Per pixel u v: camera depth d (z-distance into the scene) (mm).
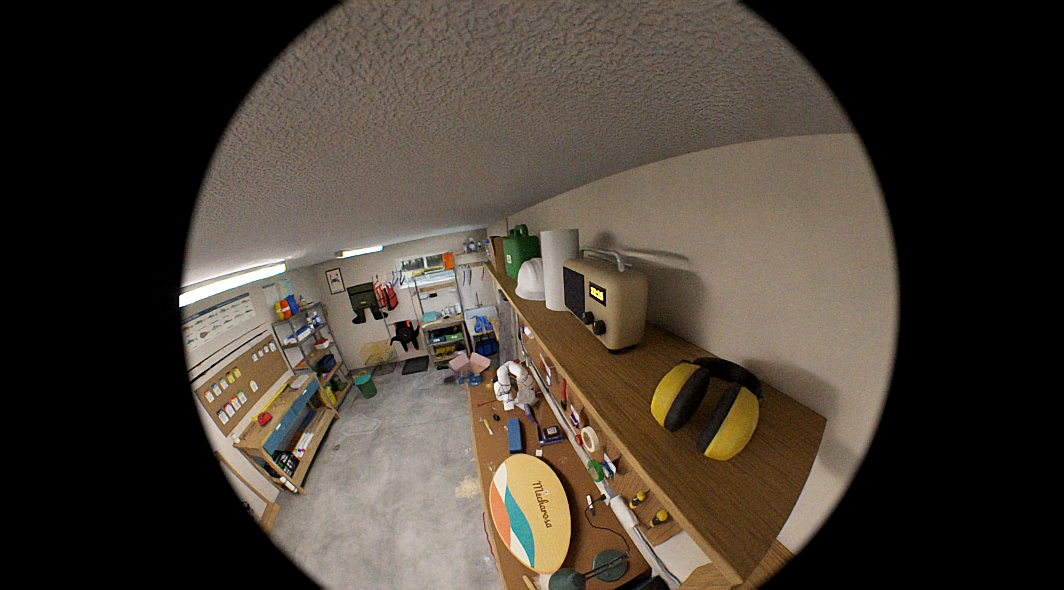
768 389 213
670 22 52
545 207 1006
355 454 1780
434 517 1289
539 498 900
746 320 264
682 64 89
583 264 458
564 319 563
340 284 3146
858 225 75
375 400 2809
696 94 123
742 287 265
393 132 169
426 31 59
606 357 382
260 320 1464
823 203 114
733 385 163
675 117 179
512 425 1451
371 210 509
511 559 601
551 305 631
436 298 3965
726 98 112
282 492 862
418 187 423
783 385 197
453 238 3763
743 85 84
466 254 3937
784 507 69
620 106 175
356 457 1743
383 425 2336
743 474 124
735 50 53
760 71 59
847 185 75
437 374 3571
